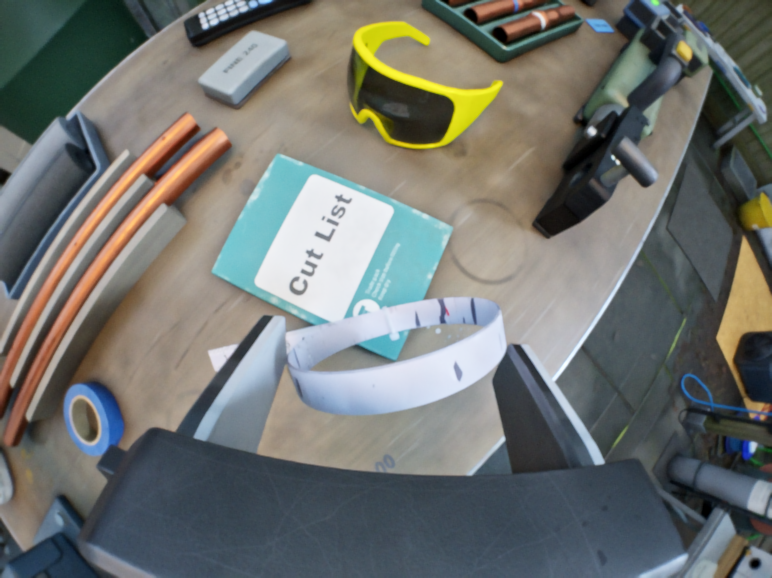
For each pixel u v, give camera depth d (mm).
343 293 206
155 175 210
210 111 222
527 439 78
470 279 229
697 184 1310
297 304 202
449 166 238
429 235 218
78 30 239
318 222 210
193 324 201
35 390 150
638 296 1151
